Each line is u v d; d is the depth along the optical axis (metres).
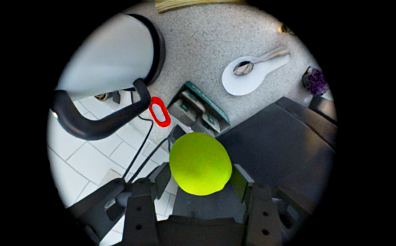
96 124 0.075
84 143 0.173
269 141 0.141
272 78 0.165
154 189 0.065
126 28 0.076
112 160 0.213
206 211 0.142
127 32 0.079
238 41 0.135
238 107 0.224
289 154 0.103
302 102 0.176
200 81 0.200
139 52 0.113
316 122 0.088
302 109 0.117
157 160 0.325
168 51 0.164
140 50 0.113
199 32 0.135
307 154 0.082
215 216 0.125
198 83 0.203
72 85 0.056
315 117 0.092
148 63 0.147
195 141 0.083
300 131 0.104
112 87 0.120
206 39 0.143
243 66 0.158
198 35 0.139
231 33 0.128
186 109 0.192
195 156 0.075
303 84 0.144
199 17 0.116
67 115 0.051
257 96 0.198
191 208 0.168
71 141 0.147
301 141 0.097
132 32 0.086
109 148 0.221
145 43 0.115
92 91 0.090
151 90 0.224
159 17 0.117
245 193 0.063
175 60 0.176
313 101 0.156
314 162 0.071
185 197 0.201
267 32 0.109
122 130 0.277
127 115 0.115
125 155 0.249
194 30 0.133
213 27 0.126
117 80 0.114
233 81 0.183
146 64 0.144
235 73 0.167
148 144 0.331
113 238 0.118
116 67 0.094
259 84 0.167
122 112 0.109
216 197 0.149
